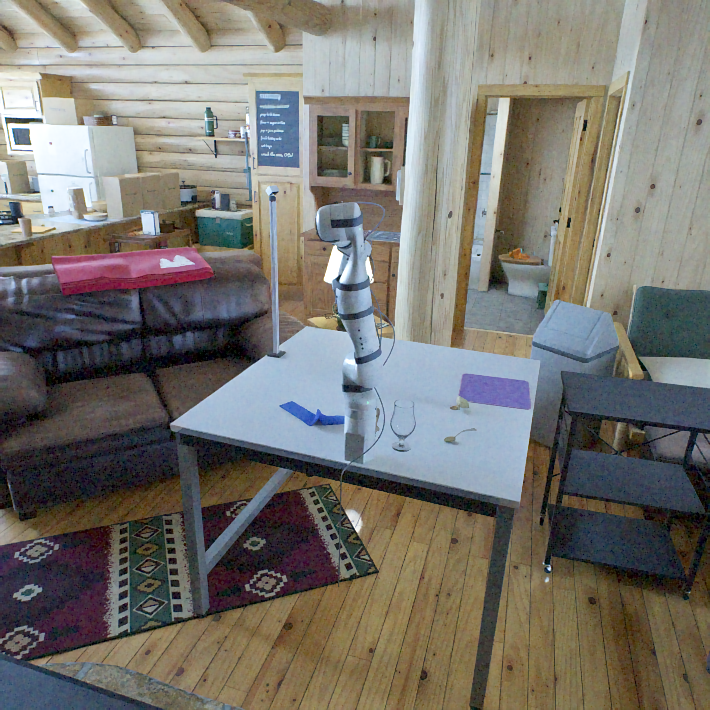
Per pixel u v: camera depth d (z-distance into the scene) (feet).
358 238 4.547
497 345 16.559
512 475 5.368
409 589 7.656
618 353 11.488
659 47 10.502
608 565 7.698
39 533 8.483
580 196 15.416
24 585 7.499
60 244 15.939
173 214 20.793
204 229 20.425
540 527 8.941
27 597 7.312
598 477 7.803
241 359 10.933
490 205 20.998
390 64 15.735
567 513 8.687
